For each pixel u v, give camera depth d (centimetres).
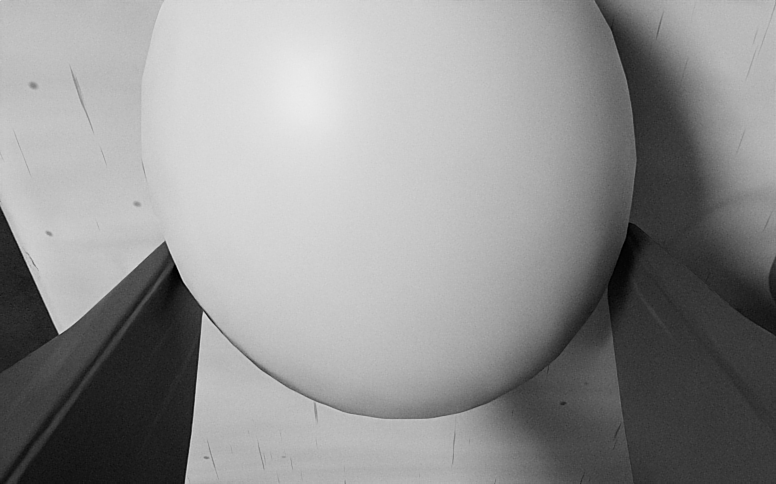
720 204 15.3
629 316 10.5
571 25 8.1
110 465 8.3
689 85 13.5
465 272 7.9
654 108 13.8
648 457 10.0
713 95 13.6
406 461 21.5
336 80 7.2
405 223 7.5
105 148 14.4
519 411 20.0
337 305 8.1
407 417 10.1
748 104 13.7
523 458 21.4
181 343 10.5
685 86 13.5
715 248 16.1
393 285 7.9
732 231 15.8
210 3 7.8
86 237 15.9
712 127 14.1
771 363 7.7
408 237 7.6
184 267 9.2
